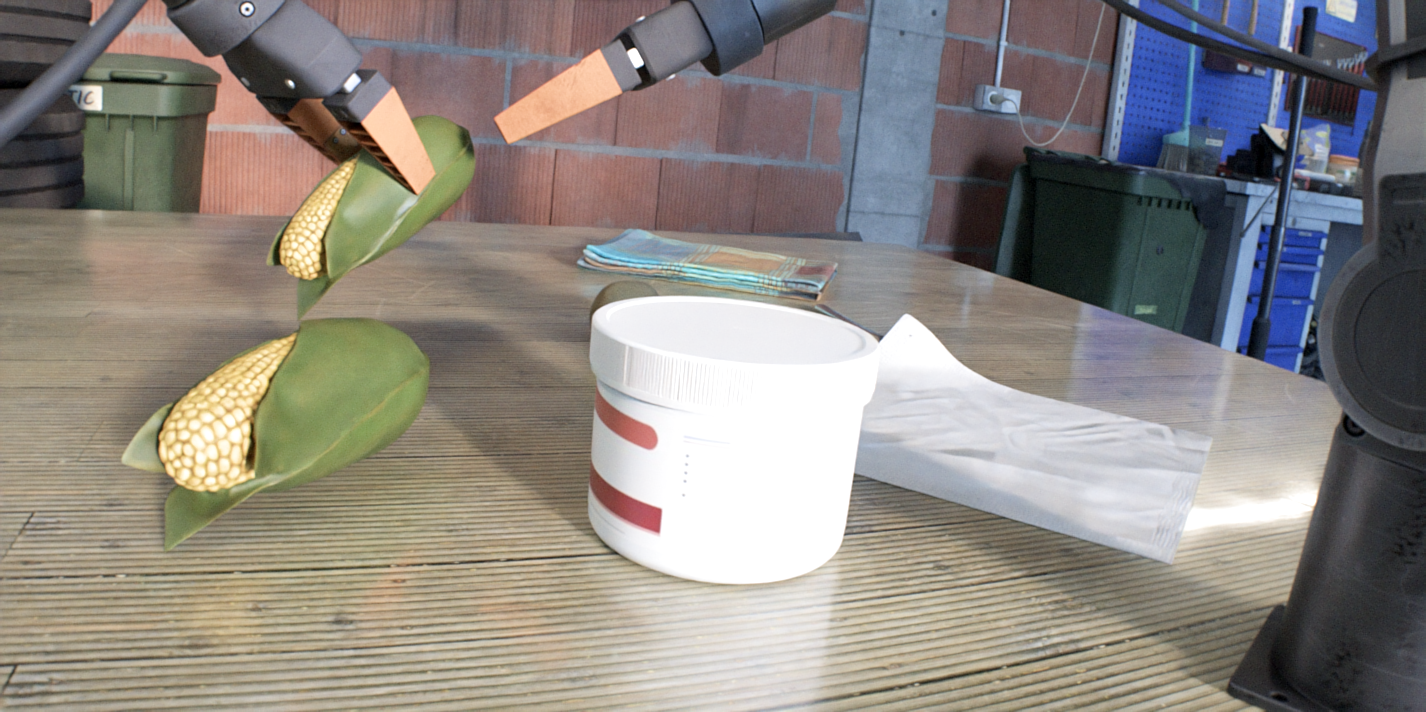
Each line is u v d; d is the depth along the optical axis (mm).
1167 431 562
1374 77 265
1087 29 3465
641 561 330
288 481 331
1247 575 367
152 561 291
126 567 284
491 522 356
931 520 401
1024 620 320
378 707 237
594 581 321
